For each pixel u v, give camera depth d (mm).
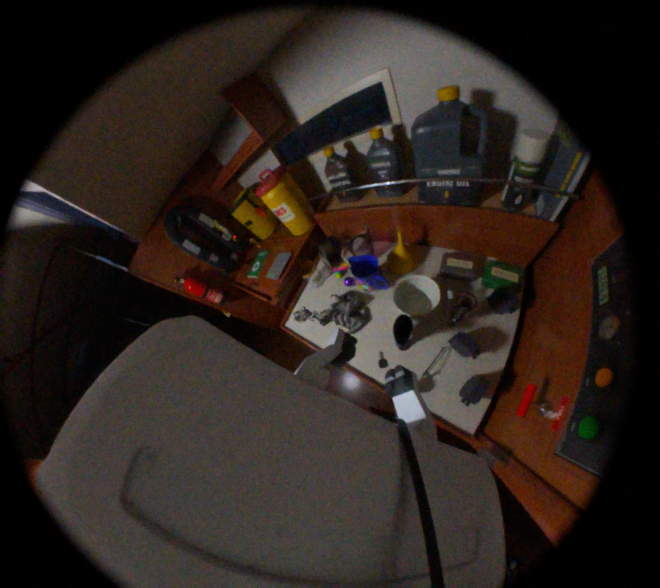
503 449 177
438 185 288
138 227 443
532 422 144
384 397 1129
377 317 509
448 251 423
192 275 895
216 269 1000
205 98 187
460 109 122
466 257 361
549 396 130
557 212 126
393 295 412
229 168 539
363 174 497
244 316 1313
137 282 2747
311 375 61
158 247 684
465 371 325
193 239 813
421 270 463
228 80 177
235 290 1169
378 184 354
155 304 3234
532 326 234
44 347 382
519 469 114
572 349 109
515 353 275
